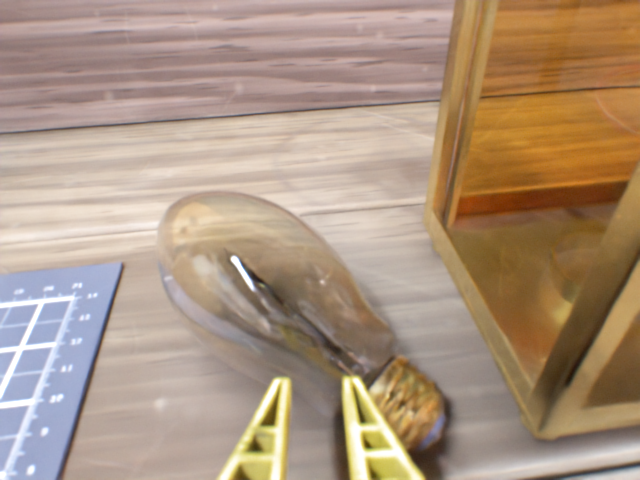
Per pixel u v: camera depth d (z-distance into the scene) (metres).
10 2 0.286
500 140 0.312
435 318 0.191
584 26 0.343
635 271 0.095
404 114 0.349
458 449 0.148
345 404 0.114
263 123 0.342
